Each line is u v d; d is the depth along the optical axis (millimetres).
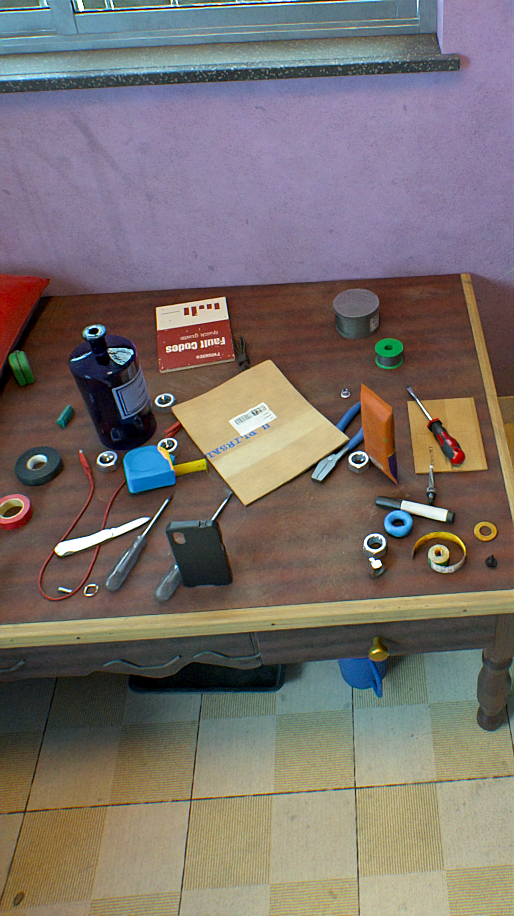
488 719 1601
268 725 1652
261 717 1664
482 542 1343
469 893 1425
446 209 1781
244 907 1417
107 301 1837
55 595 1288
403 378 1633
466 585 1285
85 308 1820
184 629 1255
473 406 1566
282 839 1496
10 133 1602
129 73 1515
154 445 1516
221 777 1579
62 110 1578
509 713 1659
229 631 1267
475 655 1752
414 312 1786
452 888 1431
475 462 1463
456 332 1733
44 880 1456
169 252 1810
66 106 1573
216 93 1575
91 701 1695
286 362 1675
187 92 1570
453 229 1817
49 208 1718
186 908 1418
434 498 1411
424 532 1360
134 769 1592
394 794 1550
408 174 1718
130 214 1740
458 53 1553
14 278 1741
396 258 1859
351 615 1260
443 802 1537
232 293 1849
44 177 1670
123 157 1652
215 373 1656
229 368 1666
